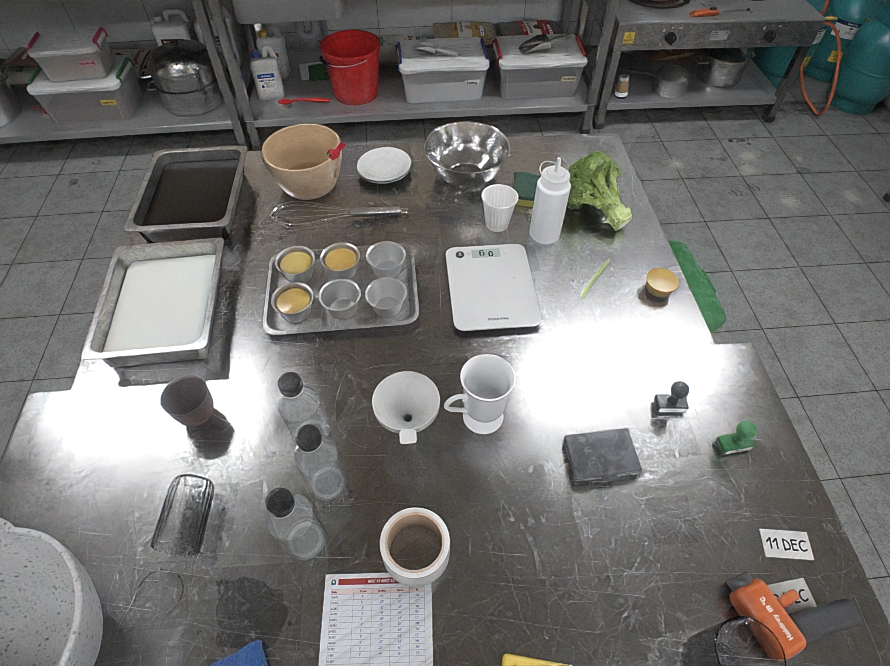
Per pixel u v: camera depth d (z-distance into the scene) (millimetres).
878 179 2646
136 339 1016
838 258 2326
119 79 2503
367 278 1148
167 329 1030
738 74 2818
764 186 2606
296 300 1063
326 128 1291
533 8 3000
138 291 1086
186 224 1157
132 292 1084
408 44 2689
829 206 2525
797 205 2527
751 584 733
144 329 1030
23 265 2300
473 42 2701
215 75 2617
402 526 806
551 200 1112
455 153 1375
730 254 2338
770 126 2904
